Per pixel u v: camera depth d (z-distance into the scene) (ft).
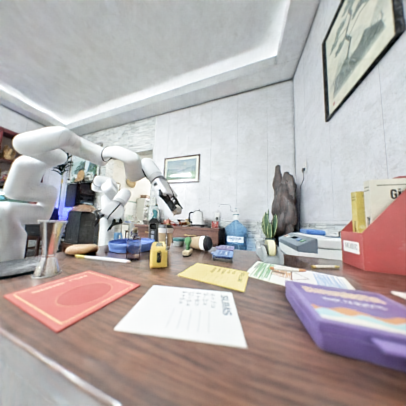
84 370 0.368
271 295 0.786
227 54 5.744
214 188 6.664
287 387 0.347
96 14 4.745
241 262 1.409
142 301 0.675
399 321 0.466
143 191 19.224
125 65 6.298
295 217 4.494
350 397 0.331
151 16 4.745
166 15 4.709
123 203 2.720
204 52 5.705
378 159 2.145
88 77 6.902
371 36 2.260
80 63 6.283
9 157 8.245
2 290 0.737
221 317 0.583
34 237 8.454
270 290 0.844
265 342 0.475
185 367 0.385
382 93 2.091
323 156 3.627
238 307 0.664
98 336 0.475
